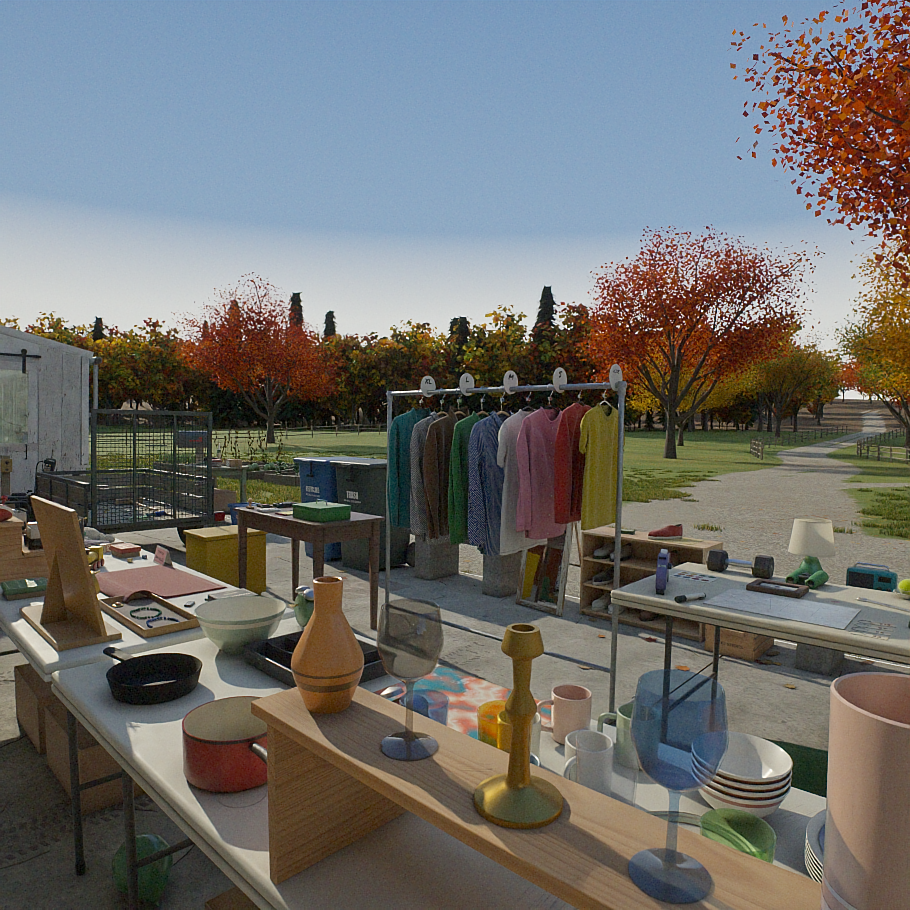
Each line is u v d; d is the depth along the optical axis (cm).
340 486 602.6
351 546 596.9
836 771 39.5
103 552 292.2
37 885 169.7
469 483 313.9
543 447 303.1
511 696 60.6
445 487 344.1
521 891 80.1
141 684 142.2
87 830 196.7
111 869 179.0
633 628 427.7
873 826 36.5
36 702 241.7
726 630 372.5
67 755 214.0
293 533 402.7
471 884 81.4
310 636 80.4
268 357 4733.8
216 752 100.1
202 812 95.6
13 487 756.8
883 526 903.1
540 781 62.6
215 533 470.7
